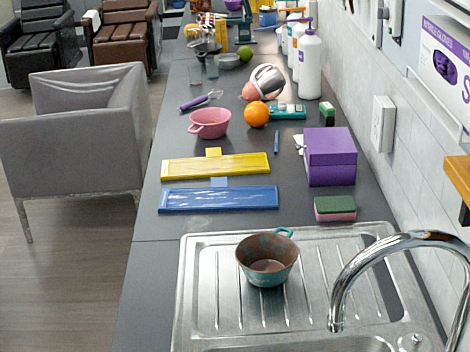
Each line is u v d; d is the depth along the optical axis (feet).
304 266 3.707
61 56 14.777
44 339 7.052
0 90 15.827
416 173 3.528
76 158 8.142
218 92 6.479
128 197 10.137
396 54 3.845
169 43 18.680
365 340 3.109
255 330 3.216
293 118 5.696
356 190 4.477
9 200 10.237
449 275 2.990
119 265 8.420
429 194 3.294
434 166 3.177
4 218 9.692
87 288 7.965
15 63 14.454
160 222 4.222
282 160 4.974
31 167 8.167
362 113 4.959
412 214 3.658
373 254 2.063
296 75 6.579
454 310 2.912
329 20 6.186
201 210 4.317
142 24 15.433
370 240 3.889
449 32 2.447
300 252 3.842
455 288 2.898
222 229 4.107
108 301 7.709
